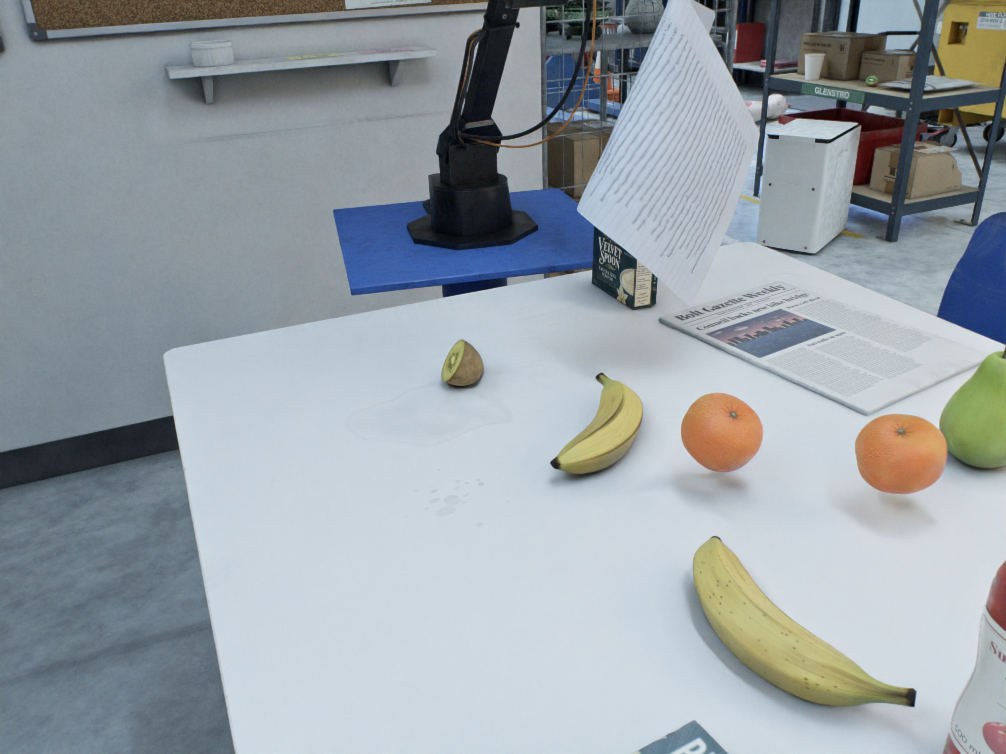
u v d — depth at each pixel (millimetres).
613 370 902
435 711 502
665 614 568
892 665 520
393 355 957
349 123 2079
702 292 1096
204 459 770
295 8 1915
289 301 2198
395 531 662
